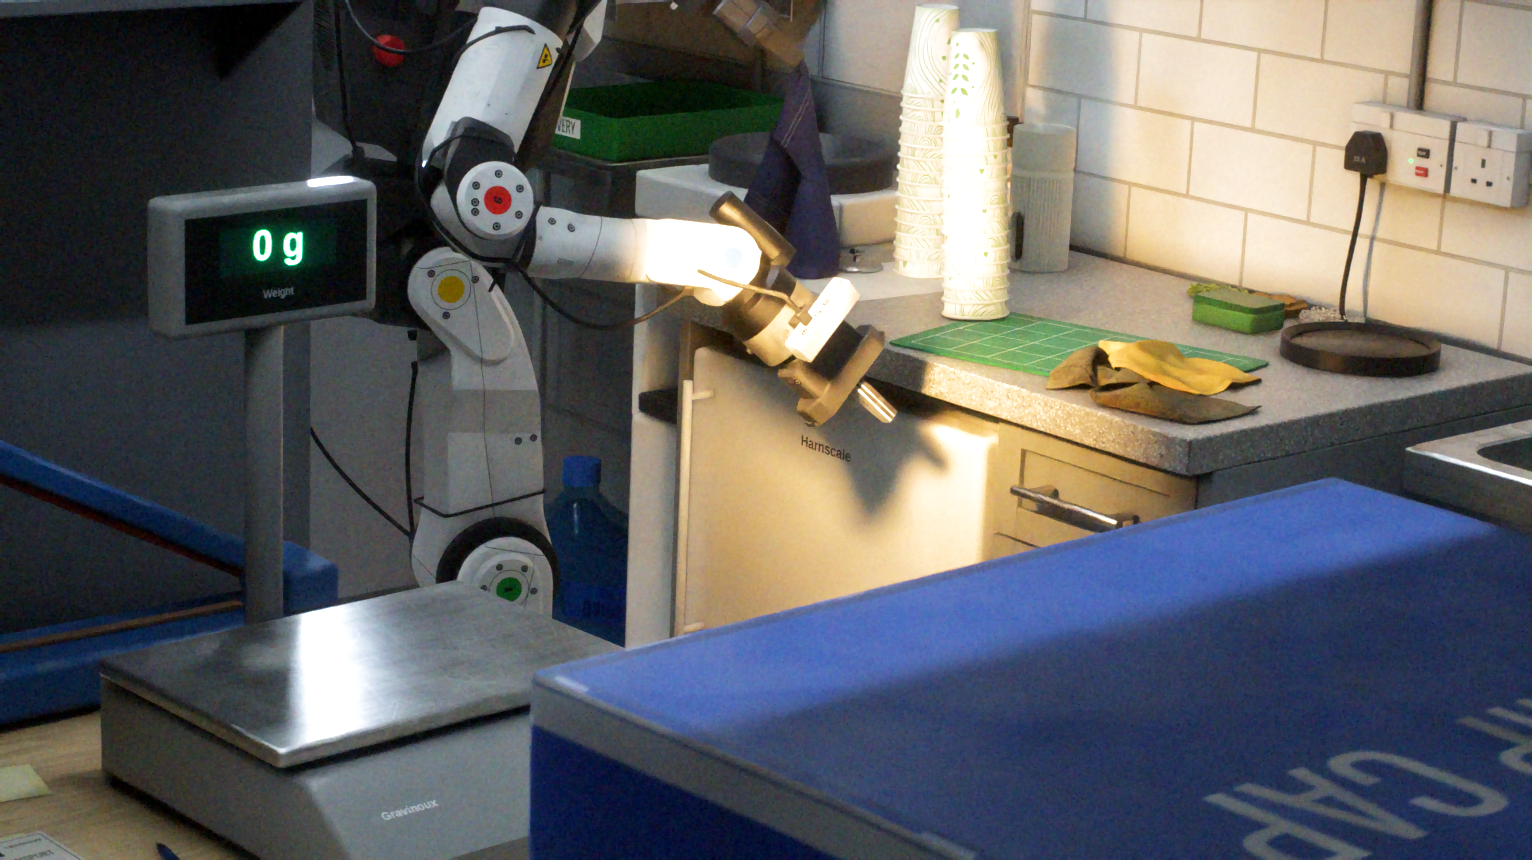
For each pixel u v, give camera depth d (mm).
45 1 2130
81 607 2422
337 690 2076
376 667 2125
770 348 3147
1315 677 489
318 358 4942
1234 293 3606
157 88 2363
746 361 3664
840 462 3538
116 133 2348
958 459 3381
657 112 4498
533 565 3385
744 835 445
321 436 4980
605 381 4861
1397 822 427
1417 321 3587
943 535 3417
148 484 2437
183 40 2368
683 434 3691
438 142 3012
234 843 2039
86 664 2287
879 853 423
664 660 487
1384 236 3609
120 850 2055
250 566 2226
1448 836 423
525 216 3006
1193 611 520
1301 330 3492
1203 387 3256
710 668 484
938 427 3406
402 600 2272
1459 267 3529
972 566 542
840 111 4337
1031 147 3803
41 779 2169
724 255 3093
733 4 3678
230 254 2136
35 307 2336
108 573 2431
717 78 4541
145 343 2406
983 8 4084
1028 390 3228
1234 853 414
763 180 3764
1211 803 431
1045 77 4010
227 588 2508
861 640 499
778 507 3638
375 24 3161
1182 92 3827
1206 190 3818
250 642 2165
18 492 2362
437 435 3397
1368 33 3587
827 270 3739
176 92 2374
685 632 3762
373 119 3196
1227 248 3804
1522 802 437
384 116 3197
